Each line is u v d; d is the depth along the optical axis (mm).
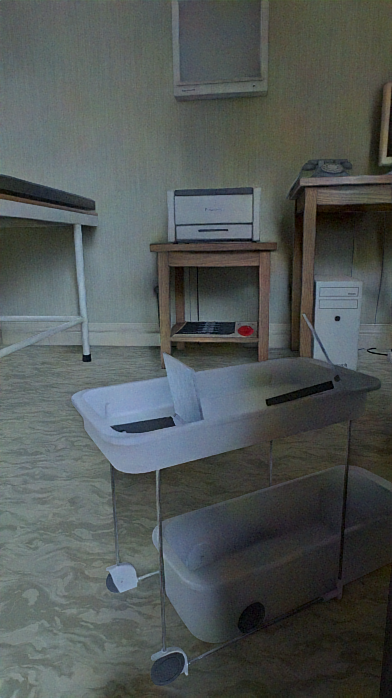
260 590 613
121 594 694
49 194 1645
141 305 2401
